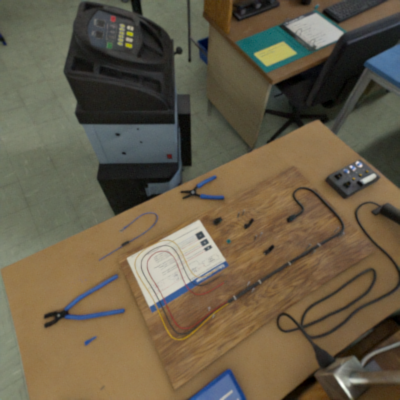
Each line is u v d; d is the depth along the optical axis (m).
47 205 1.978
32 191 2.031
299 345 0.853
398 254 1.002
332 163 1.196
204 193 1.108
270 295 0.907
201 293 0.905
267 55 1.647
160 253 0.968
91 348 0.839
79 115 1.269
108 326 0.866
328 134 1.277
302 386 0.885
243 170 1.169
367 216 1.073
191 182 1.133
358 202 1.103
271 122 2.429
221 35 1.785
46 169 2.128
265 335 0.862
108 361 0.823
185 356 0.820
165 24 3.098
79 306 0.893
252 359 0.831
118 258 0.957
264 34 1.745
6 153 2.190
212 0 1.738
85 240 1.000
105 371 0.812
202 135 2.340
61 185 2.061
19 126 2.327
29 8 3.117
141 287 0.910
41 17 3.055
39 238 1.858
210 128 2.382
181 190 1.113
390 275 0.965
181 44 2.941
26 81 2.586
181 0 3.326
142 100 1.233
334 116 2.470
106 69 1.200
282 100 2.565
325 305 0.910
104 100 1.228
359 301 0.920
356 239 1.012
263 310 0.885
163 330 0.851
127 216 1.050
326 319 0.890
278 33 1.750
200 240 0.994
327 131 1.286
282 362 0.831
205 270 0.941
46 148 2.226
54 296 0.908
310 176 1.160
